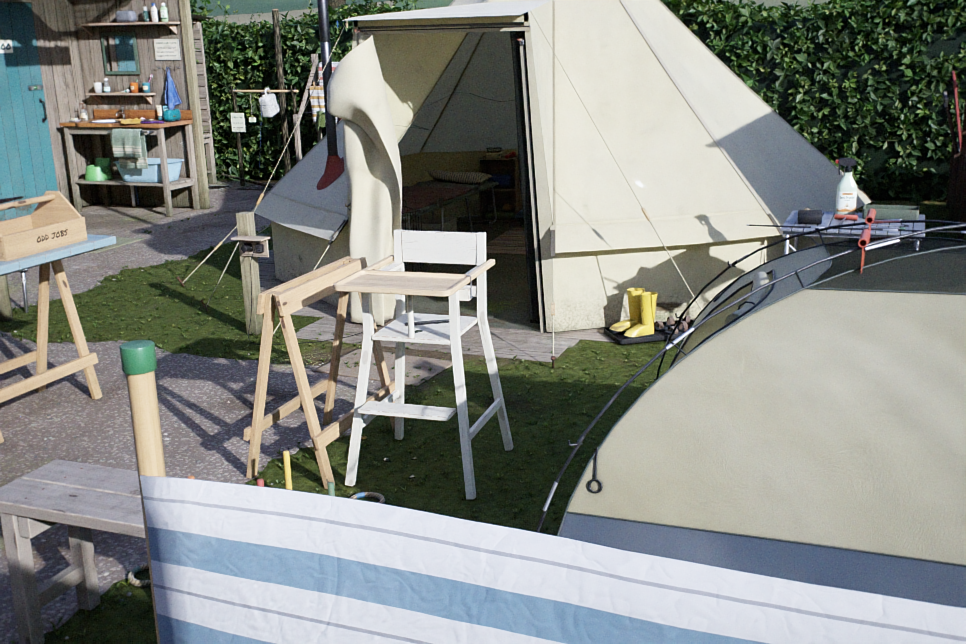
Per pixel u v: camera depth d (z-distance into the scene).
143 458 0.994
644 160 5.936
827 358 2.600
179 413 4.653
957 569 2.425
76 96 10.282
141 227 9.282
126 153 9.644
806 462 2.547
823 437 2.547
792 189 6.221
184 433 4.416
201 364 5.342
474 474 3.924
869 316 2.626
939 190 9.547
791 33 9.631
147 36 9.938
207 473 4.004
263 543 0.973
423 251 3.955
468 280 3.615
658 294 5.801
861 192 6.724
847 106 9.629
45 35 9.877
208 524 0.989
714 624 0.809
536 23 5.604
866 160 9.656
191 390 4.952
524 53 5.362
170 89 9.922
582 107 6.084
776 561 2.561
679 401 2.663
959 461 2.444
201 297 6.723
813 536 2.531
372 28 5.665
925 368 2.532
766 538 2.562
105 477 2.896
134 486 2.832
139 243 8.557
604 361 5.212
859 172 9.705
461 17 5.448
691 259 5.791
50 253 4.336
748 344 2.663
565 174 5.769
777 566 2.561
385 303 5.980
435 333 3.754
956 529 2.430
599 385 4.864
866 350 2.585
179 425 4.509
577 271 5.650
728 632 0.805
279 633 0.976
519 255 7.698
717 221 5.752
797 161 6.530
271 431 4.409
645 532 2.663
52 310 6.497
